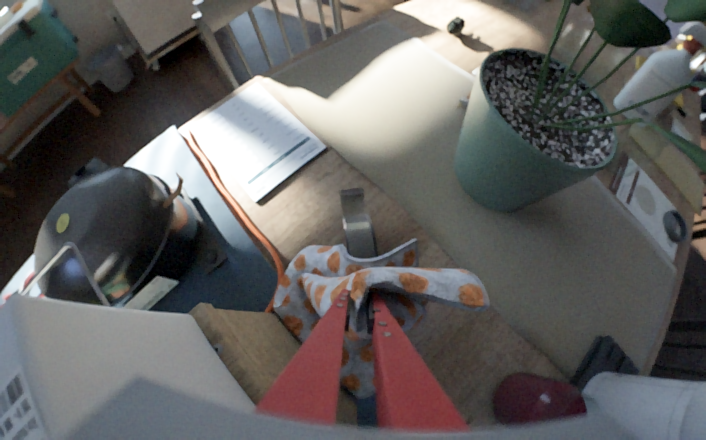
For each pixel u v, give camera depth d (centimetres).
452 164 41.1
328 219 38.0
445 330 32.1
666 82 34.9
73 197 20.1
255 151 41.9
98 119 146.8
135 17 122.7
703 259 104.2
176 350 10.3
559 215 37.7
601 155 24.6
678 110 50.0
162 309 31.4
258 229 37.5
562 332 30.8
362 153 41.5
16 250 109.3
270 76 49.0
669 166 41.9
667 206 38.4
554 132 27.3
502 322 32.2
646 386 17.2
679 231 36.2
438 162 41.2
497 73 30.0
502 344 31.1
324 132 43.3
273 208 38.7
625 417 16.9
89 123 146.0
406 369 7.0
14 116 99.1
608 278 33.5
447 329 32.2
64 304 6.1
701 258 104.6
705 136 147.1
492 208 36.9
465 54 52.4
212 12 45.4
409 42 53.1
